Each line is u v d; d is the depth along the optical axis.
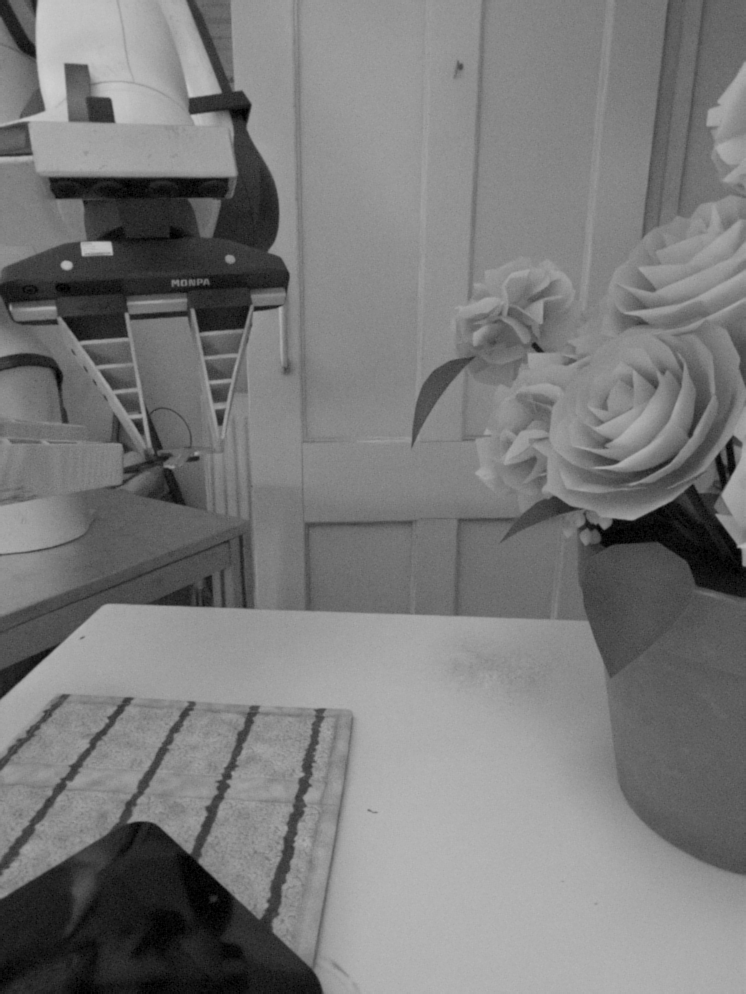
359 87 1.180
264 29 1.128
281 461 1.338
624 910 0.253
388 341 1.310
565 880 0.267
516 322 0.343
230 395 0.339
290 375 1.293
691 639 0.230
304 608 1.434
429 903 0.256
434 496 1.398
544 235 1.288
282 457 1.336
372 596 1.459
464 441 1.373
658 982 0.226
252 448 1.324
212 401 0.336
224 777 0.318
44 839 0.280
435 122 1.199
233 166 0.313
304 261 1.250
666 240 0.247
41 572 0.682
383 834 0.290
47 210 0.368
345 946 0.238
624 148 1.248
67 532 0.773
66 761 0.329
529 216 1.275
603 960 0.234
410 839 0.287
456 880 0.266
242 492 1.697
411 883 0.265
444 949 0.237
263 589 1.411
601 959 0.234
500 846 0.284
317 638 0.465
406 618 0.497
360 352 1.309
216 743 0.343
